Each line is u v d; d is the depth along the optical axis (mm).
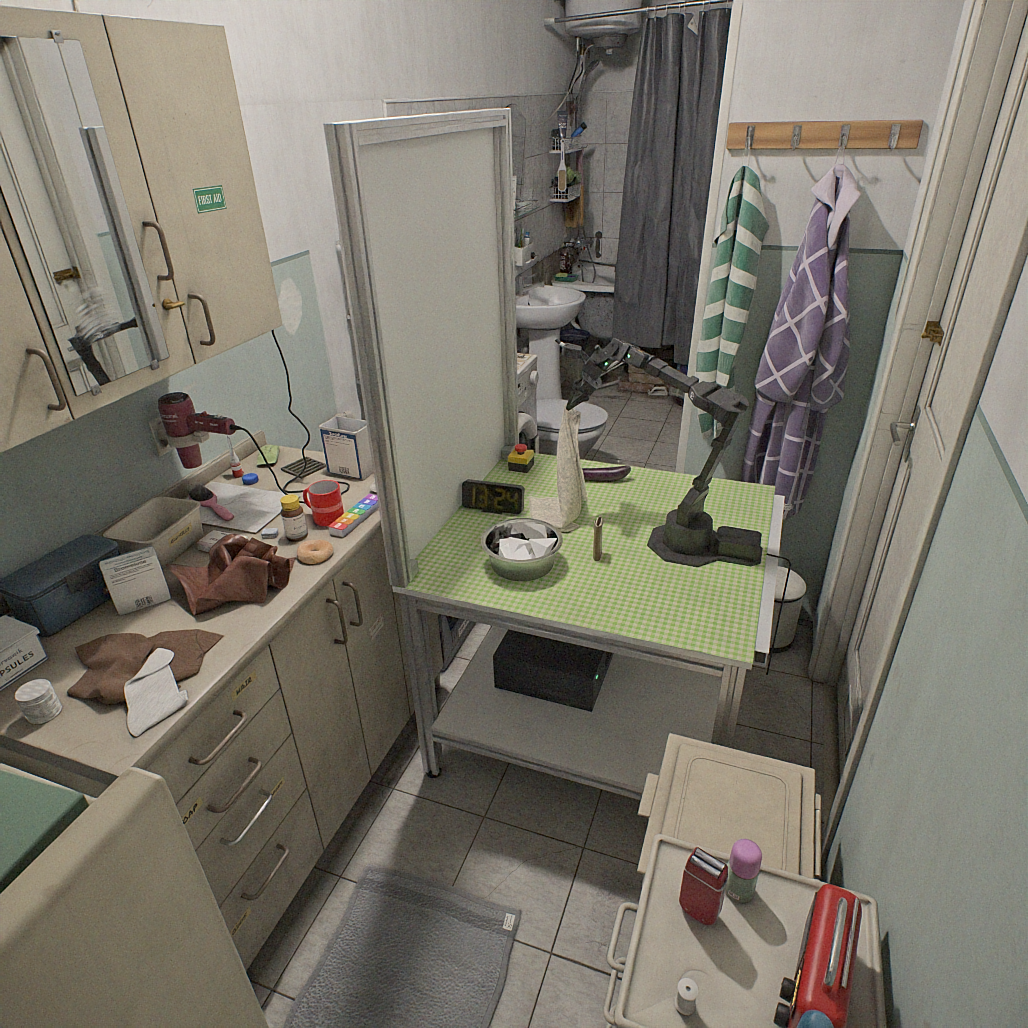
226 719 1432
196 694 1328
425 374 1823
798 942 1065
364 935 1798
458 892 1889
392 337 1639
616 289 4565
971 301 1613
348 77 2403
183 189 1372
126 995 174
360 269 1417
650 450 4166
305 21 2163
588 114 4794
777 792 1490
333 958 1752
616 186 4955
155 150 1299
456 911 1845
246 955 1632
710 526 1886
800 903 1116
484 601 1768
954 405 1610
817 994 895
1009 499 895
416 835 2046
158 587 1556
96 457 1718
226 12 1876
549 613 1720
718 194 2183
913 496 1866
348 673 1871
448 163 1757
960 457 1142
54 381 1148
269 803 1622
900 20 1841
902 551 1886
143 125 1268
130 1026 177
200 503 1918
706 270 2302
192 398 1975
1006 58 1541
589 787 2171
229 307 1535
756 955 1051
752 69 2000
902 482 1972
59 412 1204
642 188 4215
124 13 1606
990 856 772
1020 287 991
